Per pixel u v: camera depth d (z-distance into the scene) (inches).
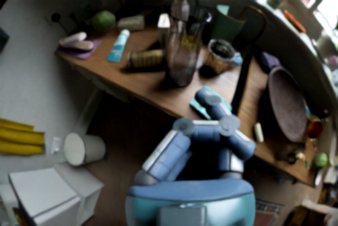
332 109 8.93
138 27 13.61
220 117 3.45
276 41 11.53
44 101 17.24
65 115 26.78
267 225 31.79
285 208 33.60
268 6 7.24
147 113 32.31
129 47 13.53
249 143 2.38
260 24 10.97
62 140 28.07
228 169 2.35
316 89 11.01
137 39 13.85
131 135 40.22
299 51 9.35
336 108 7.33
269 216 33.20
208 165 39.12
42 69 13.29
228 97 12.58
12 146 6.68
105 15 11.01
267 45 13.49
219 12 9.79
